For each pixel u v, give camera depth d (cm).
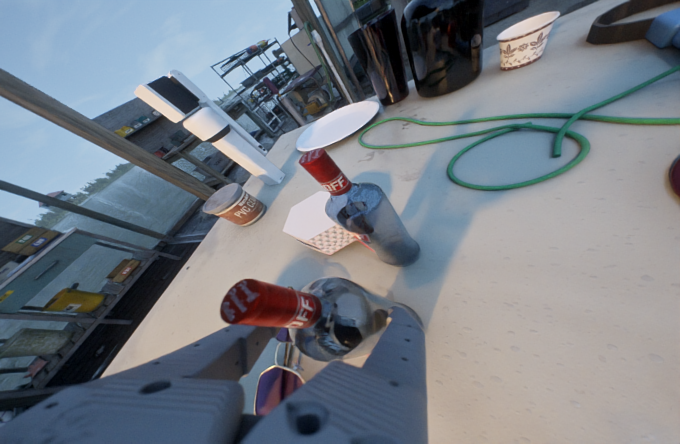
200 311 28.5
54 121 87.0
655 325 10.7
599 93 21.8
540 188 18.1
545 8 222.1
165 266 237.3
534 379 11.3
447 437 11.4
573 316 12.2
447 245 18.6
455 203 21.1
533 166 19.8
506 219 17.7
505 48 30.3
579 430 9.7
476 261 16.6
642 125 17.6
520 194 18.5
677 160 14.6
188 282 35.1
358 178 32.1
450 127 29.8
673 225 12.8
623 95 19.9
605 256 13.3
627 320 11.2
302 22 139.5
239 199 34.4
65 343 164.1
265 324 5.5
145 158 106.9
